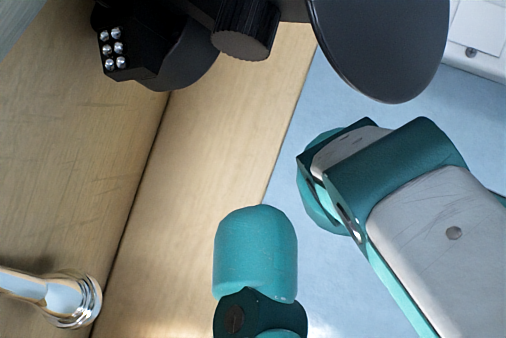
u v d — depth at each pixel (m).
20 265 0.287
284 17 0.216
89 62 0.283
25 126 0.247
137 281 0.429
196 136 0.420
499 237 0.094
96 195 0.354
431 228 0.098
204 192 0.421
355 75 0.204
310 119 0.436
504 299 0.087
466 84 0.424
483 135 0.425
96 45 0.284
